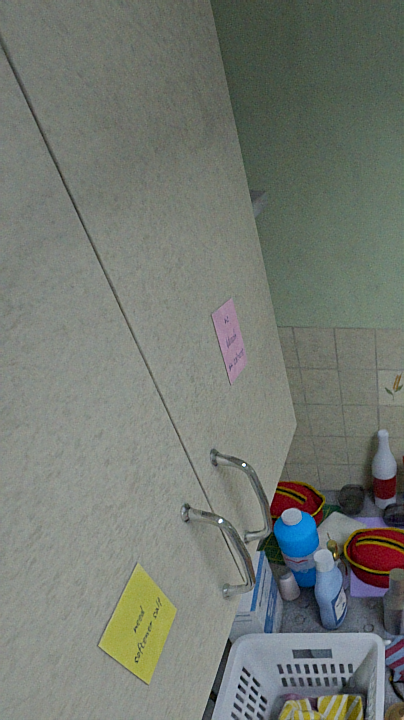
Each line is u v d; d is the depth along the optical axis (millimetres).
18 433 244
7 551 239
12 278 238
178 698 423
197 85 434
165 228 383
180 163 405
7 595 239
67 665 283
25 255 246
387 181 928
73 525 285
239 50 793
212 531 488
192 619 447
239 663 928
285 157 903
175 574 412
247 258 573
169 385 395
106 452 315
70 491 282
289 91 831
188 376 428
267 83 824
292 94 834
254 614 978
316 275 1065
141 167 348
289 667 1131
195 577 451
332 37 779
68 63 273
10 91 235
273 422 697
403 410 1338
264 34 779
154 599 376
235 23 770
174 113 393
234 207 528
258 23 769
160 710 392
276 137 880
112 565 324
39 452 258
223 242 500
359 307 1118
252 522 613
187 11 412
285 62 803
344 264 1046
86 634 299
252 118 860
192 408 437
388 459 1376
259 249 617
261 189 943
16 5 237
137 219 344
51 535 268
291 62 803
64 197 272
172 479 403
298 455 1475
